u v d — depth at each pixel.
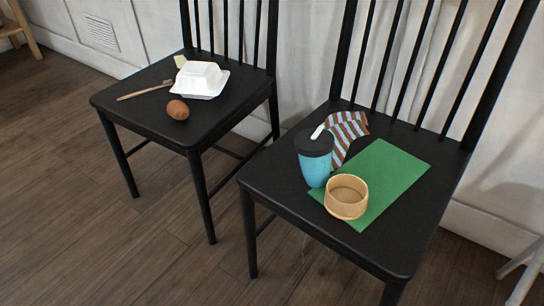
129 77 1.158
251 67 1.195
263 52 1.283
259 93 1.127
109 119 1.104
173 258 1.167
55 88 1.986
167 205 1.335
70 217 1.304
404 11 0.919
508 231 1.088
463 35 0.869
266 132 1.514
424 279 1.095
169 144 0.980
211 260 1.158
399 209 0.730
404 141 0.890
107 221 1.287
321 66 1.167
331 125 0.939
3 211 1.330
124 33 1.756
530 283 0.726
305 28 1.122
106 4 1.707
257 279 1.105
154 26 1.581
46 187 1.419
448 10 0.857
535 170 0.948
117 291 1.087
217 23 1.339
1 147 1.612
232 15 1.258
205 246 1.198
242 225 1.257
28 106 1.858
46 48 2.378
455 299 1.045
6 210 1.333
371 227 0.698
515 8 0.774
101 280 1.115
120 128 1.698
